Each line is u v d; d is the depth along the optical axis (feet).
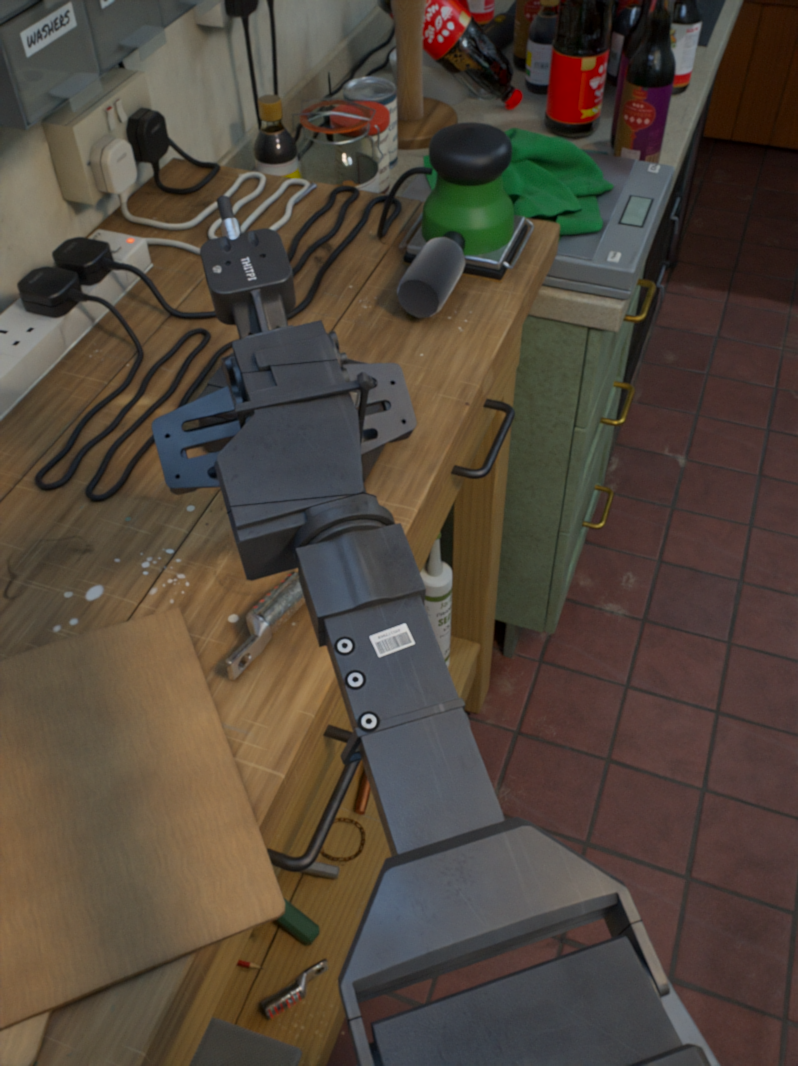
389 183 4.620
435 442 2.847
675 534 6.597
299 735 2.189
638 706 5.684
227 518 2.652
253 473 1.374
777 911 4.868
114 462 2.811
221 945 2.209
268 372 1.486
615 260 3.924
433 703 1.223
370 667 1.247
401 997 4.627
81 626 2.409
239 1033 3.839
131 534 2.617
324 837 2.361
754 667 5.856
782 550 6.483
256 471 1.376
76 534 2.620
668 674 5.832
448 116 5.038
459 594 4.946
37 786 2.079
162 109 4.054
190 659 2.307
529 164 4.170
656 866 5.039
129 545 2.590
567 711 5.668
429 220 3.395
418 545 3.058
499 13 5.786
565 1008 1.020
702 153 10.250
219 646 2.360
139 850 1.984
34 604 2.459
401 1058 0.991
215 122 4.467
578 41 4.627
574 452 4.624
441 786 1.166
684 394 7.595
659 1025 1.004
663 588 6.281
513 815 5.233
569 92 4.798
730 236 9.142
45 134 3.427
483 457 4.229
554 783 5.356
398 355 3.133
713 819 5.202
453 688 1.236
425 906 1.073
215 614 2.427
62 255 3.209
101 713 2.195
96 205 3.803
